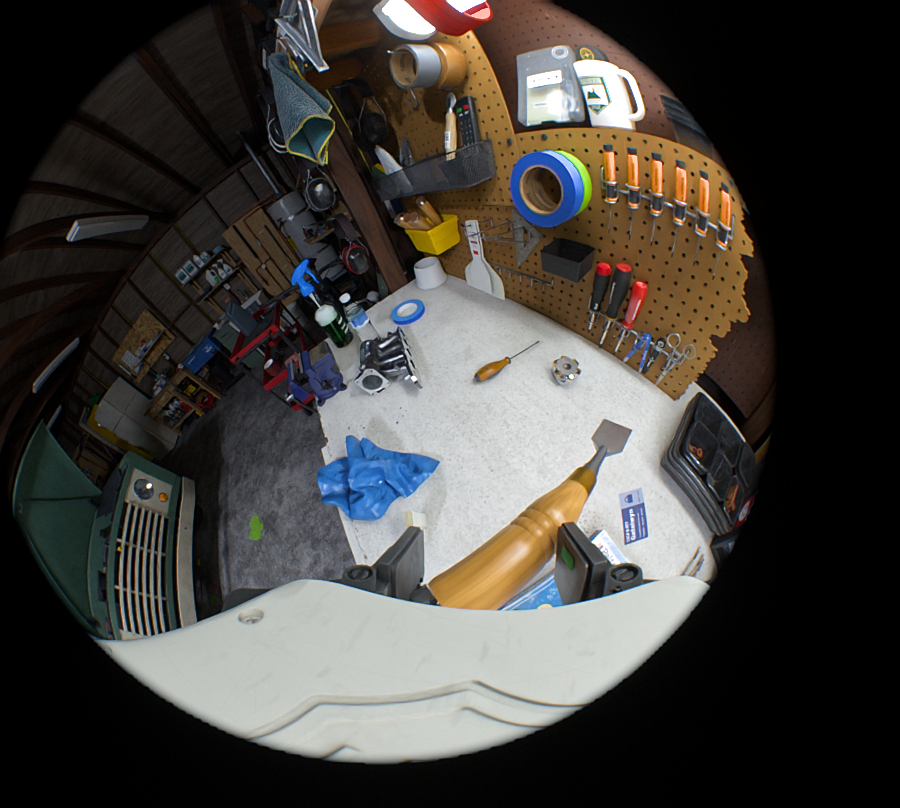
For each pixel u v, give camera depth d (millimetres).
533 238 361
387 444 476
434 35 129
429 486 376
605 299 299
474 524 298
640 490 180
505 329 531
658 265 162
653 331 220
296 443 1820
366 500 355
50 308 630
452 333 609
